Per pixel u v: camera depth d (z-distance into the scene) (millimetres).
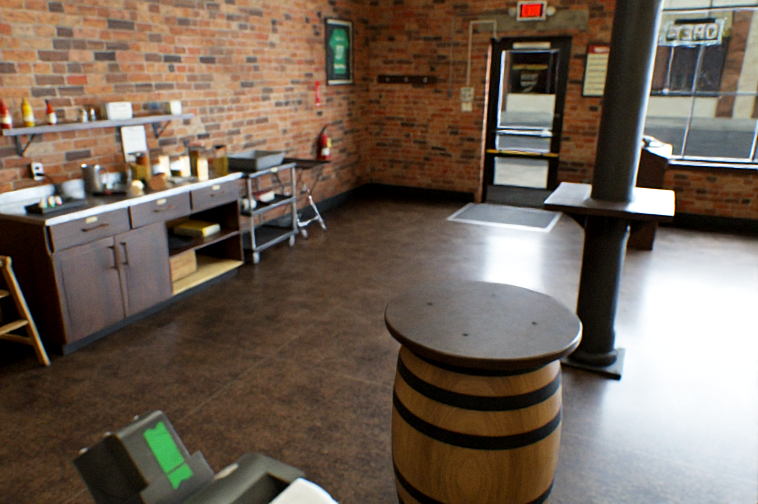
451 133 7914
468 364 1853
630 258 5771
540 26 7072
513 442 1981
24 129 3647
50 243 3552
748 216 6703
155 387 3420
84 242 3714
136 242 4084
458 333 2009
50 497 2570
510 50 7430
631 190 3371
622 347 3882
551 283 5091
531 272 5358
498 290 2397
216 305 4575
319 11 6847
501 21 7245
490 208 7729
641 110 3225
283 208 6720
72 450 2873
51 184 4089
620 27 3134
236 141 5814
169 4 4835
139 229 4095
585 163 7285
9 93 3776
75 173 4263
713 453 2890
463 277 5217
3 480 2676
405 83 7979
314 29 6802
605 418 3154
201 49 5221
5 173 3818
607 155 3320
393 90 8102
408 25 7764
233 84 5663
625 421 3131
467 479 2020
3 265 3436
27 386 3434
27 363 3693
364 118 8247
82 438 2963
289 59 6436
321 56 7015
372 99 8274
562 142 7333
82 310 3768
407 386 2115
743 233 6657
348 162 7994
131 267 4075
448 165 8058
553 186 7626
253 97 5962
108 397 3319
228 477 381
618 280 3539
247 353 3820
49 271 3566
